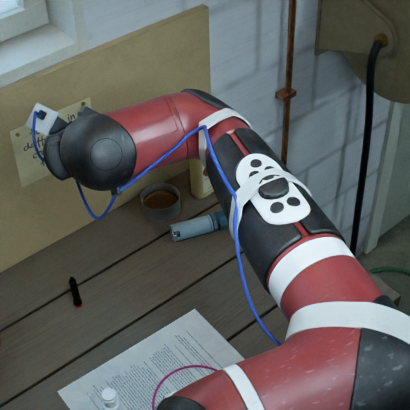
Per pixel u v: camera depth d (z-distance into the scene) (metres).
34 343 1.217
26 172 1.252
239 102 1.592
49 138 0.880
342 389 0.526
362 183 1.764
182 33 1.329
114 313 1.266
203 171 1.437
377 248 2.545
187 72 1.397
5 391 1.141
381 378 0.529
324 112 1.855
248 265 1.348
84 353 1.205
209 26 1.395
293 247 0.639
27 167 1.248
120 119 0.795
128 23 1.252
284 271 0.634
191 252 1.377
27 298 1.295
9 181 1.237
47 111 0.935
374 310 0.566
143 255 1.373
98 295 1.299
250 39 1.500
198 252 1.376
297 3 1.539
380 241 2.572
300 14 1.567
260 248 0.662
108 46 1.229
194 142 0.813
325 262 0.619
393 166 2.331
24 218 1.310
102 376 1.163
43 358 1.192
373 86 1.542
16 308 1.277
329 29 1.599
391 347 0.543
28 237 1.343
